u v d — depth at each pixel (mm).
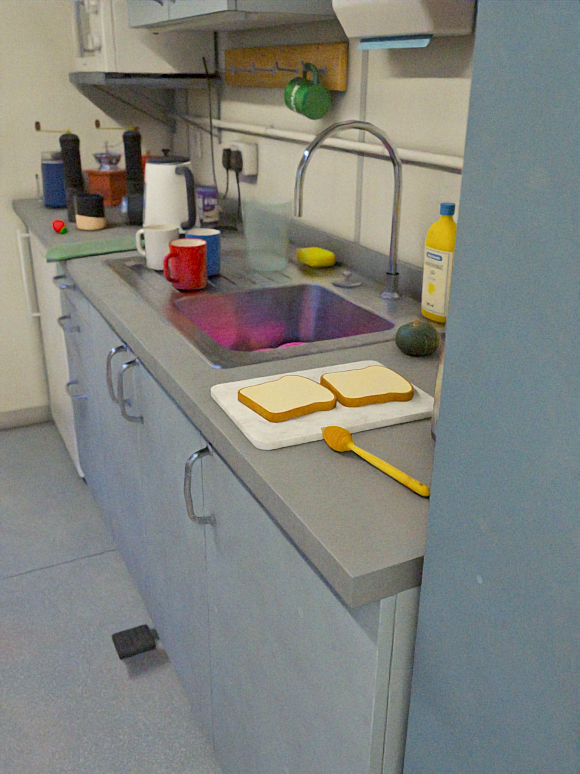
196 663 1440
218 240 1670
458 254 547
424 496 807
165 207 1933
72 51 2587
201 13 1588
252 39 2068
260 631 1054
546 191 461
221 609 1217
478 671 614
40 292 2657
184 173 1871
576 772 526
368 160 1645
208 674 1369
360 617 756
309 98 1669
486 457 558
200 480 1200
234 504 1063
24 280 2685
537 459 508
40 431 2949
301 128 1899
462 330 558
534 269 481
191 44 2260
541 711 550
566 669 517
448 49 1348
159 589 1639
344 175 1748
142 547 1734
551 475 499
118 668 1781
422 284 1509
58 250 1865
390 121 1546
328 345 1252
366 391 1018
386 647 740
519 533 538
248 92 2150
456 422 584
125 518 1871
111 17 2135
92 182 2558
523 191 478
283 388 1025
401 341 1201
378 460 853
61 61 2583
